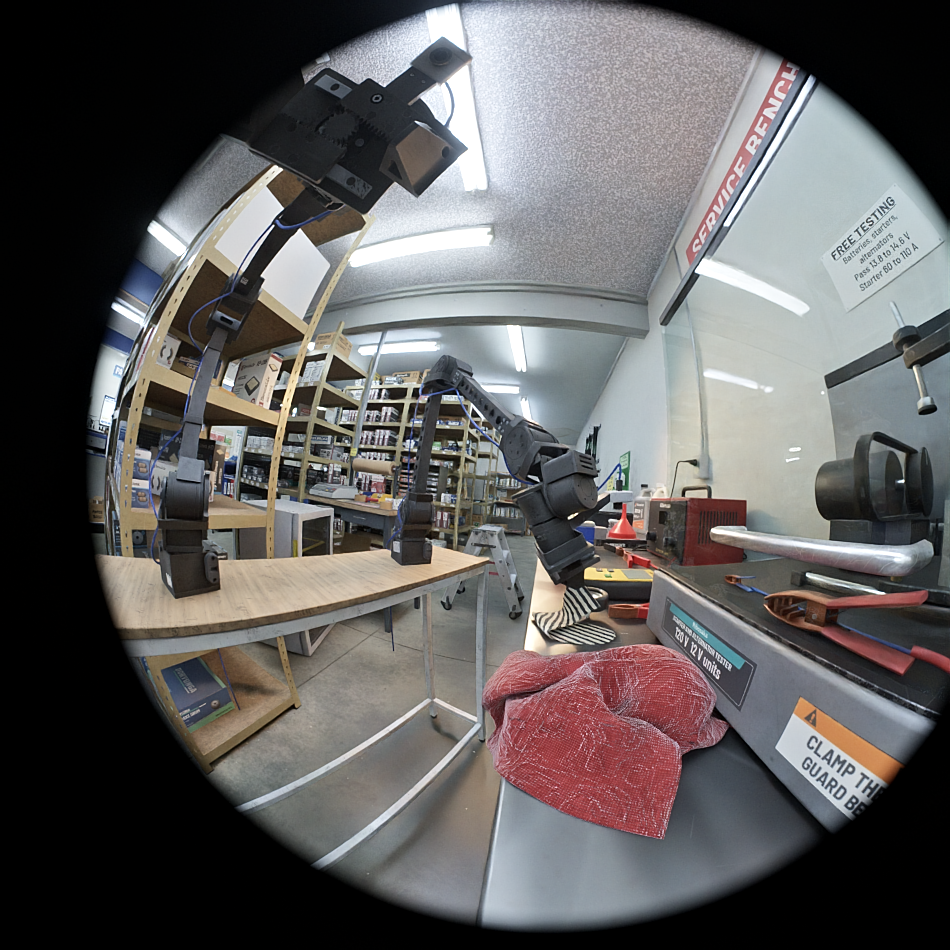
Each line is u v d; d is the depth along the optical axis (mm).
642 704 146
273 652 743
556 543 359
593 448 3867
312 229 734
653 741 111
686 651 213
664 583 300
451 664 1278
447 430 3373
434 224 1249
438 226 1272
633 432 2253
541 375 3656
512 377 3782
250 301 230
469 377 584
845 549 65
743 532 143
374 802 281
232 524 462
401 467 3073
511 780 92
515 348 2805
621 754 105
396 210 1070
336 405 2237
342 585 401
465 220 1250
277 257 494
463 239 1375
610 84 369
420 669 1153
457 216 1210
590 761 105
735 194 141
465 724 812
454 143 78
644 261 1517
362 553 639
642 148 695
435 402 691
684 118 459
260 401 646
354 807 225
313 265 696
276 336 714
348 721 596
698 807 57
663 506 881
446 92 359
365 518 1515
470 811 366
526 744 123
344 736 508
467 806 385
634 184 931
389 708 776
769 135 62
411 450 3078
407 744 603
